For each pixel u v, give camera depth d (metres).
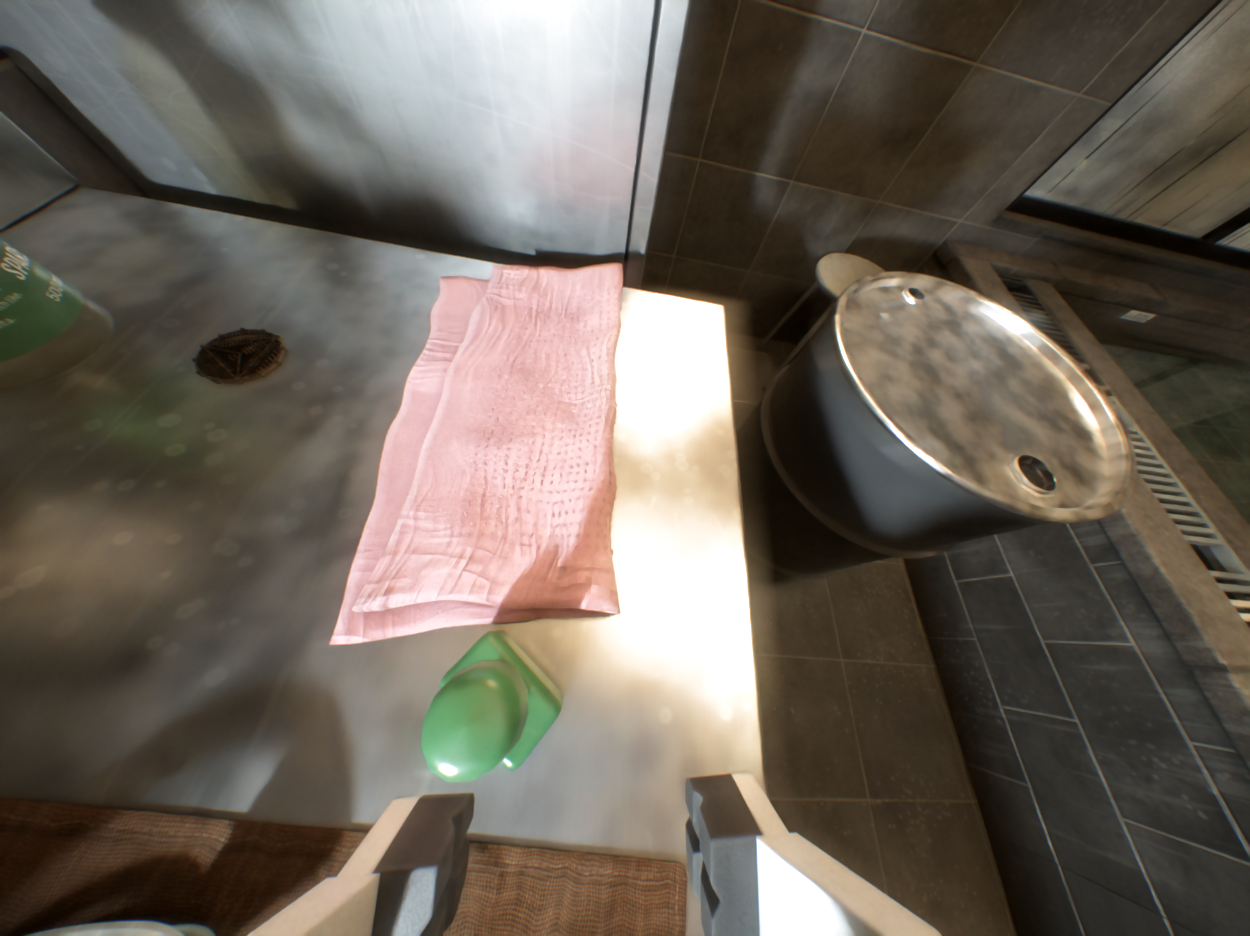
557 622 0.167
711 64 0.833
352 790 0.130
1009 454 0.464
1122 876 0.636
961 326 0.596
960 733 0.927
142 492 0.164
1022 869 0.771
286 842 0.121
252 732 0.133
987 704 0.876
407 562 0.158
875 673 0.977
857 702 0.934
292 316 0.225
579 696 0.155
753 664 0.173
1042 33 0.762
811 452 0.566
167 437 0.178
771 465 0.671
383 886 0.051
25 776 0.119
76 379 0.184
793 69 0.832
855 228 1.142
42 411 0.174
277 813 0.124
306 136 0.248
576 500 0.179
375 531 0.167
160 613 0.145
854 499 0.537
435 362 0.216
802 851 0.055
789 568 0.842
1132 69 0.800
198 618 0.146
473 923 0.119
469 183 0.268
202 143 0.256
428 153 0.253
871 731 0.907
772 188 1.055
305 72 0.218
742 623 0.181
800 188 1.050
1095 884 0.666
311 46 0.208
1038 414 0.516
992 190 1.025
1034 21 0.748
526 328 0.240
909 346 0.544
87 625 0.139
